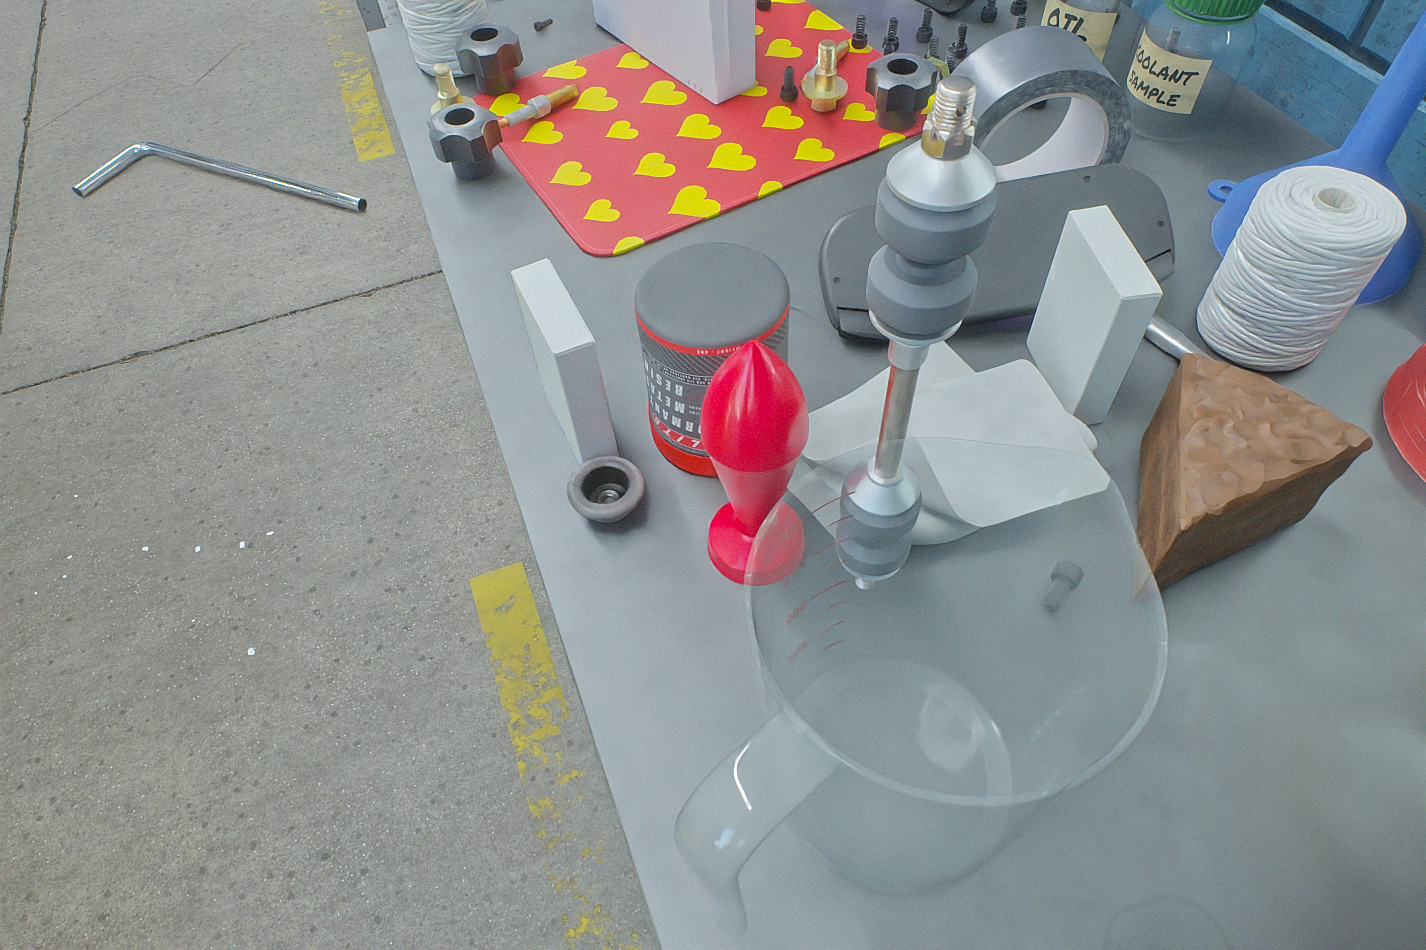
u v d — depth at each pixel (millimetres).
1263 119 639
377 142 2264
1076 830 357
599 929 1150
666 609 425
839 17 756
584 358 411
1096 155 541
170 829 1253
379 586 1476
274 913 1181
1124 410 485
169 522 1575
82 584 1506
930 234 246
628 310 551
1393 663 392
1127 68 687
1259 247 452
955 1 732
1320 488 408
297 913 1179
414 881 1196
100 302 1941
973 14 748
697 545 446
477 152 615
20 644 1442
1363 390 485
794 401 348
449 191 634
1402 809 355
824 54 635
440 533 1533
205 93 2448
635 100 688
